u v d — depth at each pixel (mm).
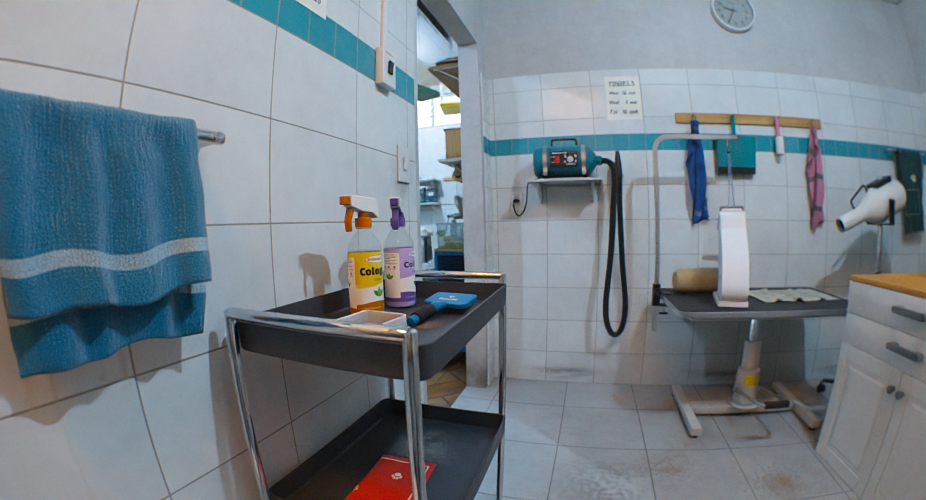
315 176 785
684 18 1794
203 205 430
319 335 475
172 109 451
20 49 222
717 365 1901
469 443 834
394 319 605
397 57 1123
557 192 2172
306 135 750
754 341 1474
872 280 848
